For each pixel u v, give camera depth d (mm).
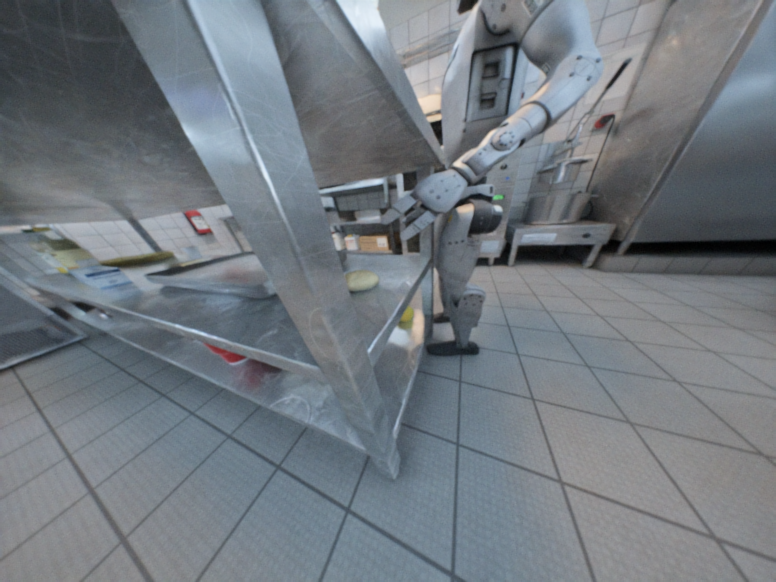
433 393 594
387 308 310
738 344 662
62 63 110
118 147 220
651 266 1242
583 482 382
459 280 542
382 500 384
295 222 104
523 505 361
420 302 1173
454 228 455
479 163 316
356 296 367
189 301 425
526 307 1009
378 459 336
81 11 86
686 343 687
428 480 406
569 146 1276
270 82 85
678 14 998
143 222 2040
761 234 968
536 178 1664
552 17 255
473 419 512
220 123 79
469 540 329
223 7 68
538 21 263
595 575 289
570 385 578
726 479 368
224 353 538
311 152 300
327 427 380
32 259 1529
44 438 573
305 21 100
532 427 482
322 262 128
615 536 320
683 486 365
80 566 341
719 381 548
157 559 341
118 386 745
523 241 1463
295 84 146
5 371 902
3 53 101
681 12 984
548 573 294
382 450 294
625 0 1097
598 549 309
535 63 300
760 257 1058
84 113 156
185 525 377
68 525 392
